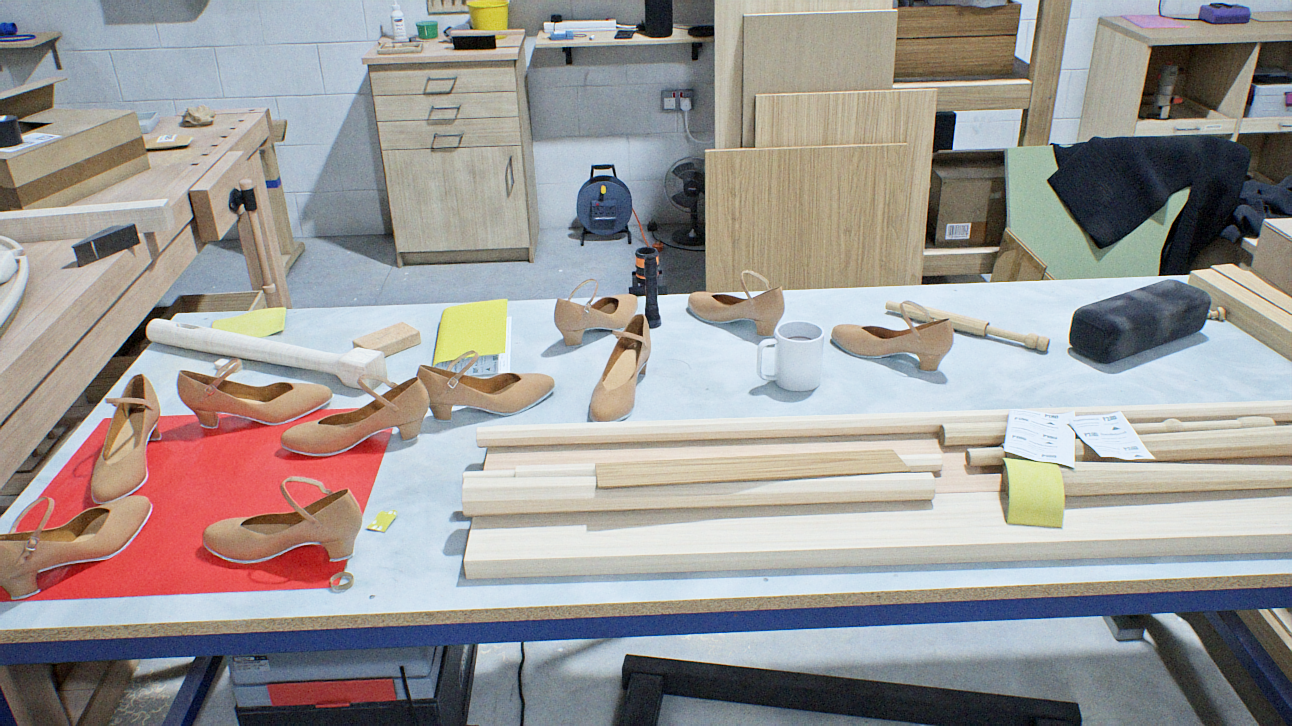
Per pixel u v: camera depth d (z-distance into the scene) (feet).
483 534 4.465
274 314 6.704
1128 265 8.897
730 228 8.803
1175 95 15.344
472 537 4.448
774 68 8.389
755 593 4.236
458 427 5.444
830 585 4.268
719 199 8.700
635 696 7.251
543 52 14.838
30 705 6.303
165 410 5.678
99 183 9.099
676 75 15.065
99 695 7.292
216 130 10.817
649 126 15.411
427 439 5.347
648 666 7.492
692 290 13.882
